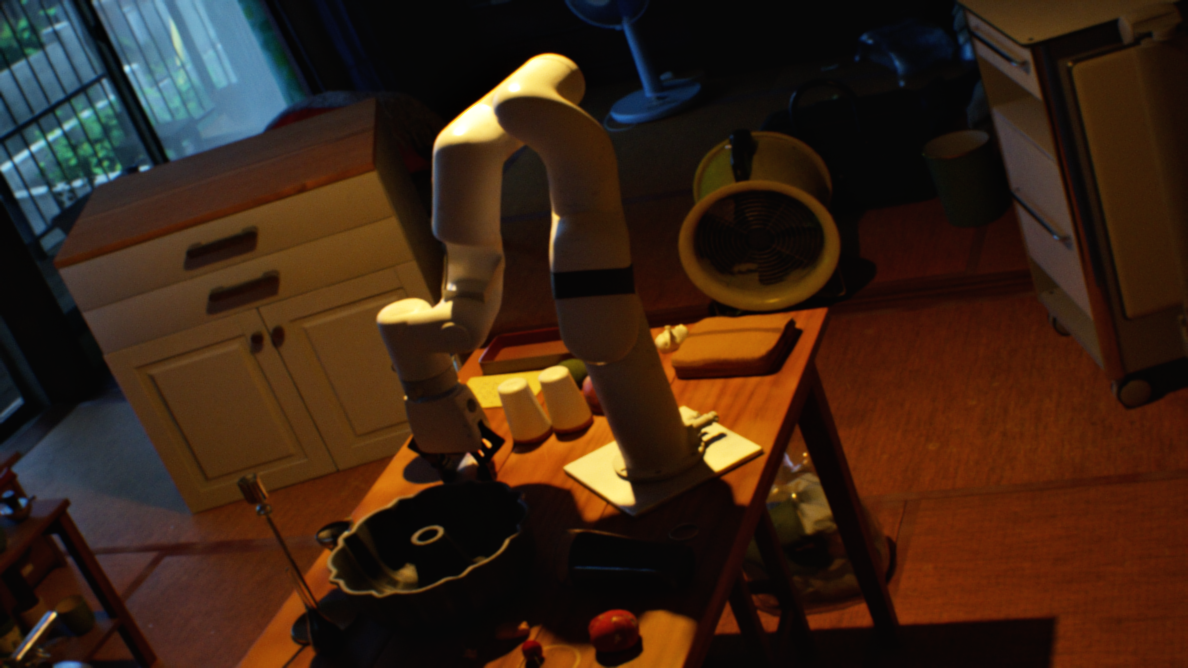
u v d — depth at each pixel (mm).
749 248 4064
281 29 6049
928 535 3039
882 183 4451
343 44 6140
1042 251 3384
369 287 3790
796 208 3954
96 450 4555
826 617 2900
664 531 2052
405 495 2338
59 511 3204
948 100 5101
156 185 4046
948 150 4291
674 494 2113
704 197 3892
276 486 3994
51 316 4866
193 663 3363
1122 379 3203
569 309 1979
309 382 3880
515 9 6372
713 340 2426
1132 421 3187
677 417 2159
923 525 3073
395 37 6264
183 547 3857
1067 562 2838
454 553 2020
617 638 1829
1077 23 2882
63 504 3218
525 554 1982
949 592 2860
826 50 5941
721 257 4033
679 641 1829
